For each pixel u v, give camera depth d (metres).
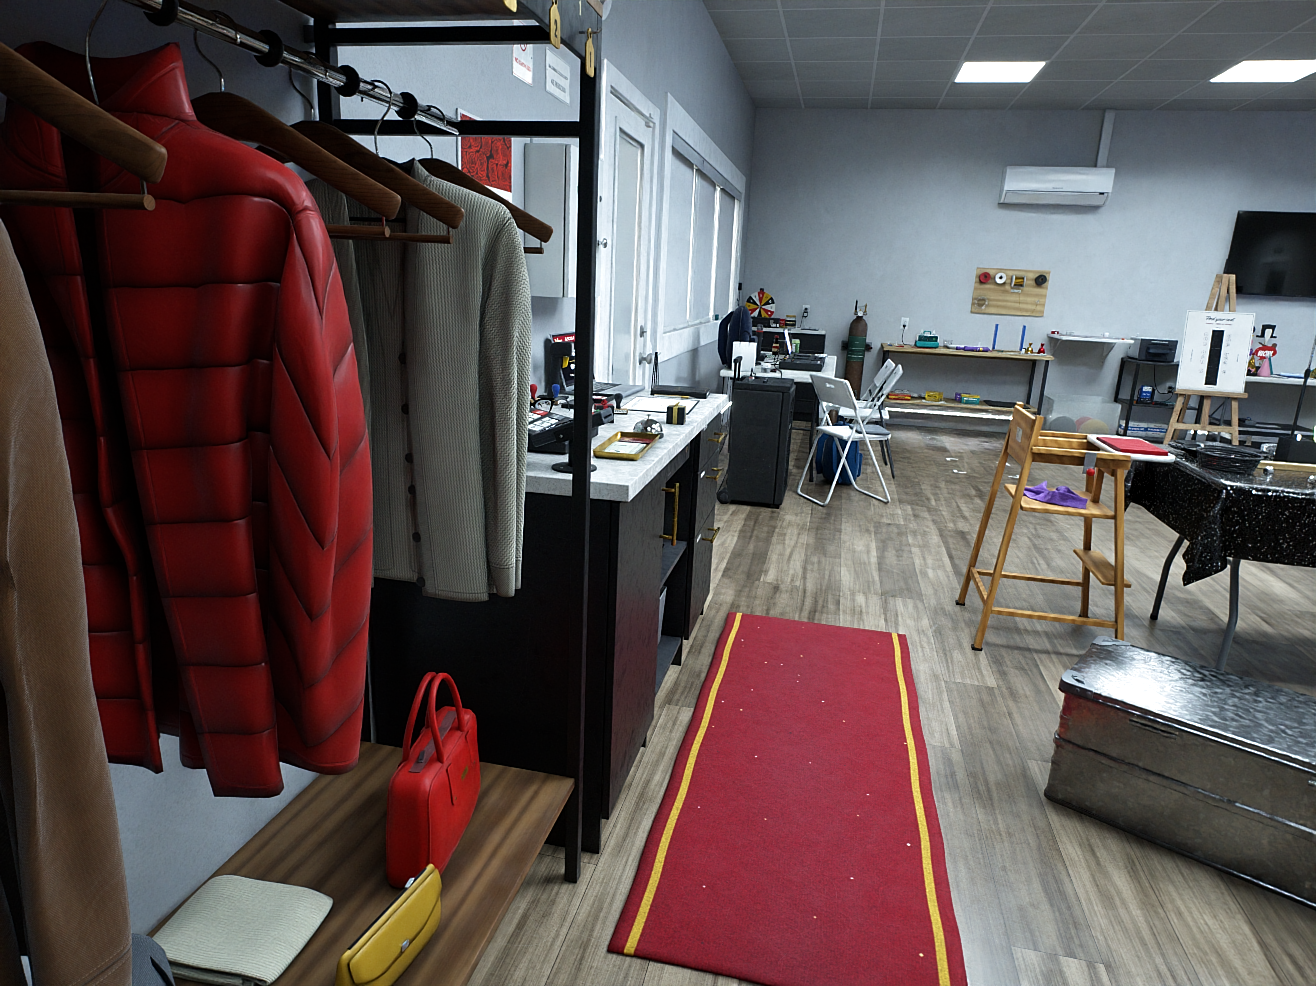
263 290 0.779
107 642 0.901
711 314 7.018
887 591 3.678
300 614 0.825
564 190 2.538
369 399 1.325
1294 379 6.916
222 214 0.744
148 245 0.761
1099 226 7.502
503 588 1.339
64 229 0.772
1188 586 3.931
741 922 1.725
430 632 1.871
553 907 1.750
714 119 5.742
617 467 1.827
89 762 0.562
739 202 7.413
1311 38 5.094
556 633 1.801
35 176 0.764
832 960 1.635
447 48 2.010
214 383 0.780
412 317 1.278
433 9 1.399
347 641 0.874
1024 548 4.401
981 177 7.614
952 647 3.129
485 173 2.265
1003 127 7.478
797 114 7.823
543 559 1.765
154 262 0.767
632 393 2.968
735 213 7.469
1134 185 7.365
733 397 4.828
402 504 1.394
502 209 1.209
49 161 0.759
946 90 6.843
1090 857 1.988
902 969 1.621
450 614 1.848
